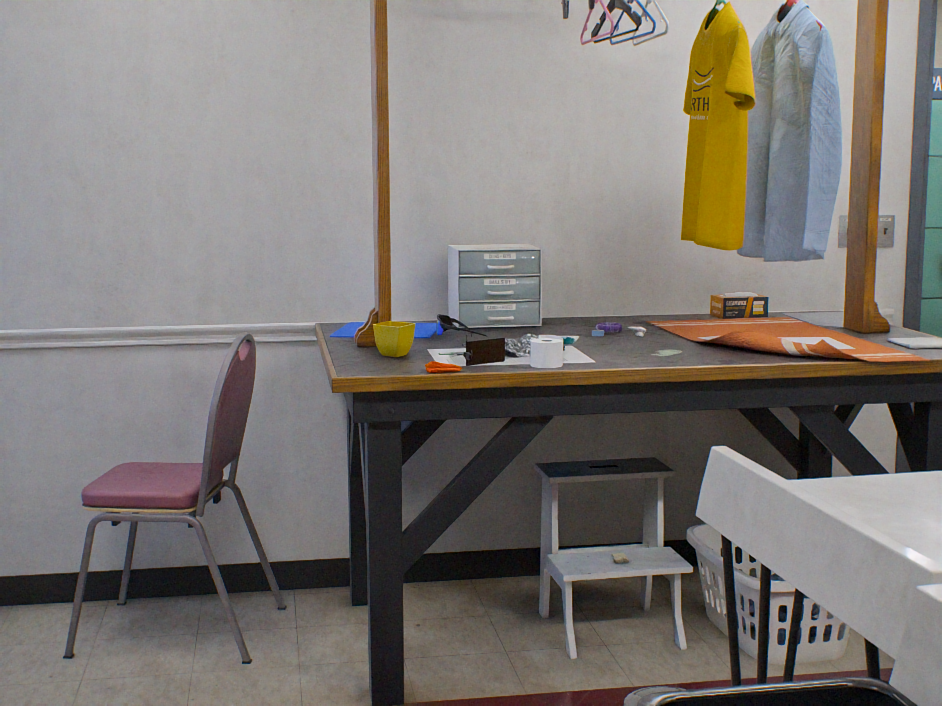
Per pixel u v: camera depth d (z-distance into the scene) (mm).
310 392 4223
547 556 3873
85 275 4046
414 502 4342
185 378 4149
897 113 4403
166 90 3997
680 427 4456
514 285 4223
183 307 4112
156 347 4118
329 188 4128
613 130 4250
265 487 4249
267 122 4063
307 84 4064
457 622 4010
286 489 4262
